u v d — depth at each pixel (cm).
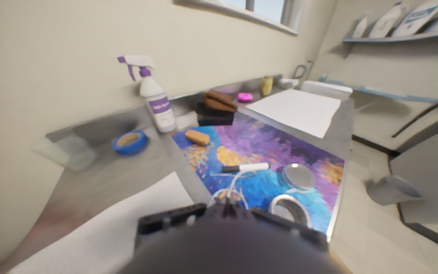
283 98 70.5
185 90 52.0
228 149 33.3
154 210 19.7
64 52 23.2
